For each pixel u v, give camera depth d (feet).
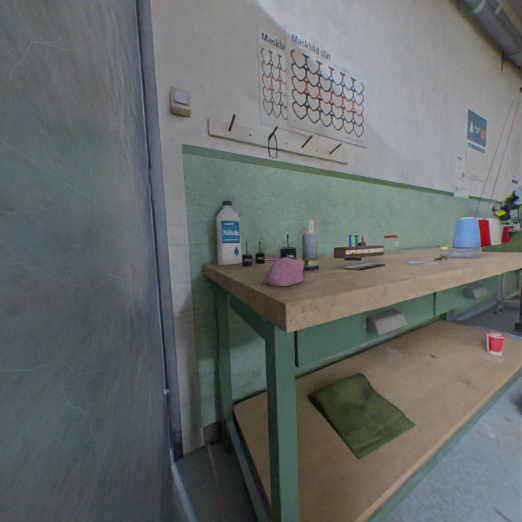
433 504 1.956
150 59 2.117
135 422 0.757
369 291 0.929
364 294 0.914
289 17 2.884
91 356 0.415
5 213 0.222
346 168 3.547
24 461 0.223
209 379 2.614
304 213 3.176
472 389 2.710
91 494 0.372
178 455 2.448
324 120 3.246
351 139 3.542
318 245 3.340
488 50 5.944
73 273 0.365
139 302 1.034
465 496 2.007
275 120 2.852
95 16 0.621
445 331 4.417
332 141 3.368
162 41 2.191
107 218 0.593
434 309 1.798
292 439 1.119
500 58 6.374
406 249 4.209
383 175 4.021
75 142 0.413
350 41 3.440
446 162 5.143
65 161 0.365
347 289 0.897
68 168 0.375
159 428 1.500
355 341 1.319
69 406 0.320
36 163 0.282
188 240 2.412
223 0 2.460
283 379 1.070
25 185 0.257
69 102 0.399
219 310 2.360
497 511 1.889
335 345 1.236
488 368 3.127
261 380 2.970
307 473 1.797
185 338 2.454
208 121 2.401
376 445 2.012
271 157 2.864
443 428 2.171
